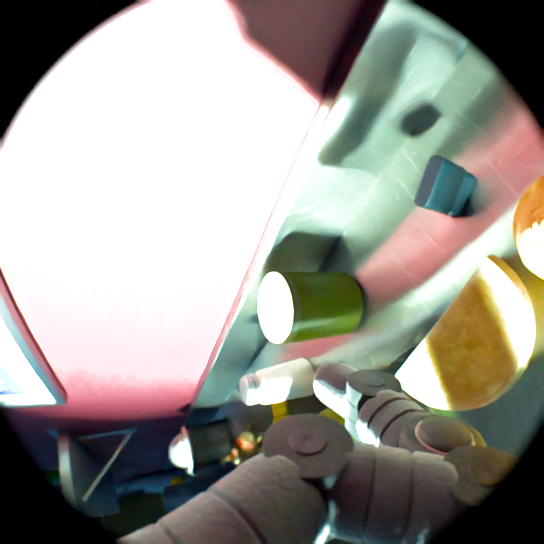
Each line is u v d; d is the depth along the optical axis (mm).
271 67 191
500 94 173
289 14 165
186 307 395
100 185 216
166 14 143
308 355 412
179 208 263
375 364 298
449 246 224
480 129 193
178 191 248
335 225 325
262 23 165
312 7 164
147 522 4050
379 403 101
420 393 220
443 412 226
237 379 655
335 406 123
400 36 175
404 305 265
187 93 187
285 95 212
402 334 267
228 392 717
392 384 113
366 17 169
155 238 281
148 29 146
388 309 283
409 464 53
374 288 299
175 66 170
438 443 71
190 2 141
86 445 818
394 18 163
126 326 381
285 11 163
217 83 189
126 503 4129
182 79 178
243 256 349
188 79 180
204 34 160
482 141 193
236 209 287
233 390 716
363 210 312
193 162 231
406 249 263
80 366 423
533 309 167
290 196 270
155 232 275
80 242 251
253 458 60
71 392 485
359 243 318
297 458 58
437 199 188
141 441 977
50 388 413
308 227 312
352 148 246
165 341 450
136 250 284
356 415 111
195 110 199
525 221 128
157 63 165
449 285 225
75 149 187
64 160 189
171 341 456
